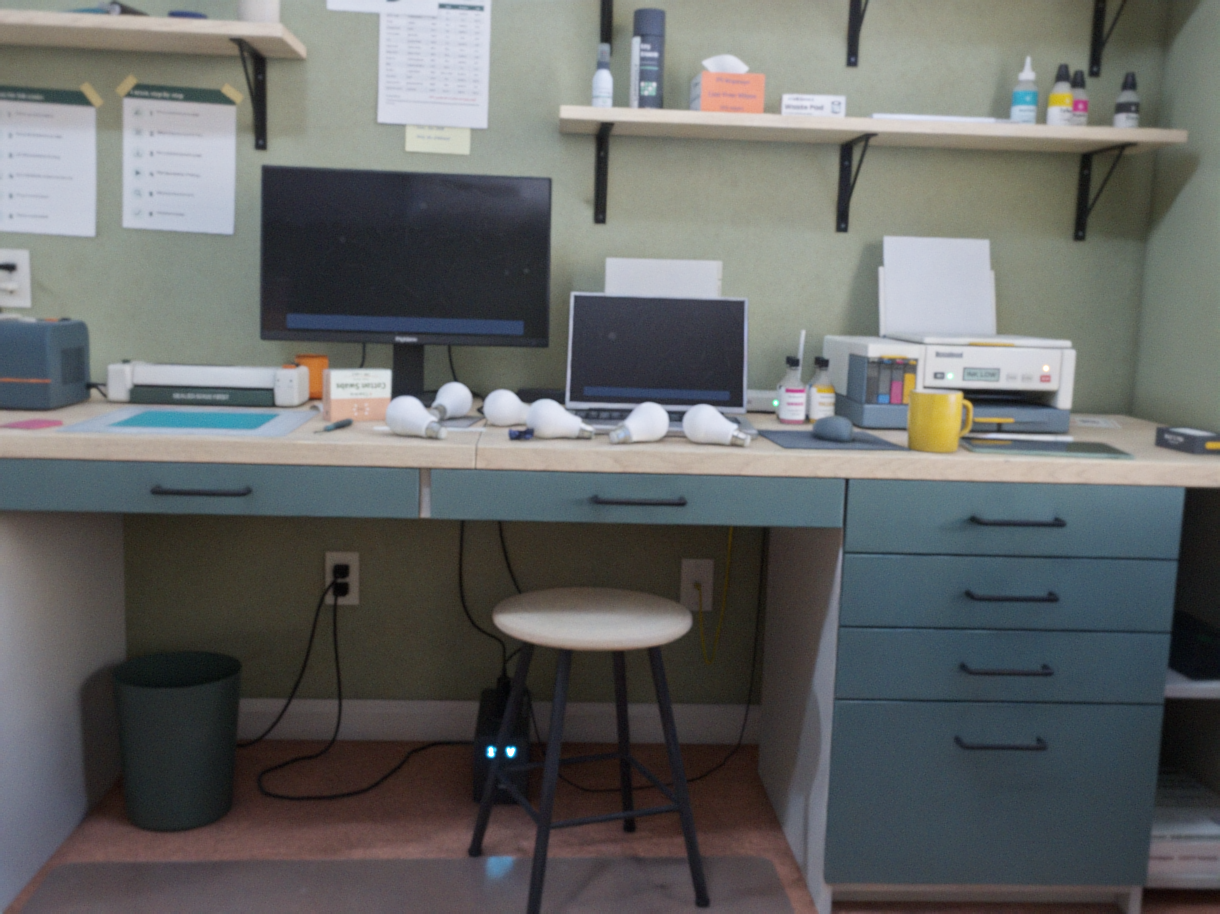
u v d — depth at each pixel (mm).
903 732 1932
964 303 2517
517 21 2487
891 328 2498
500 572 2644
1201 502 2280
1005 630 1922
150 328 2531
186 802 2196
